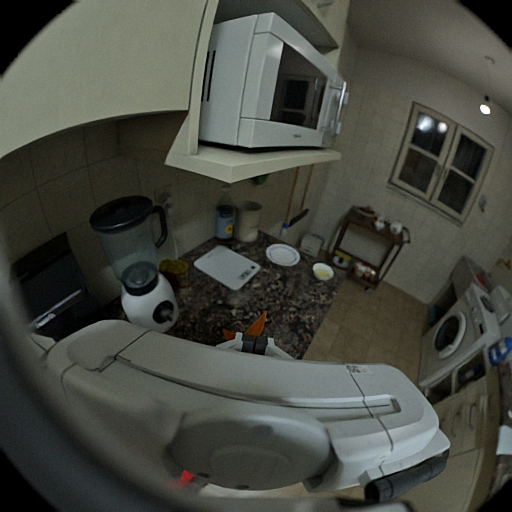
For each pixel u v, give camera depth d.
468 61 0.387
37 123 0.067
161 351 0.089
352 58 1.178
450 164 1.280
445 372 1.050
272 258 0.865
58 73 0.052
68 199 0.328
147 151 0.316
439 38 0.378
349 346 1.579
